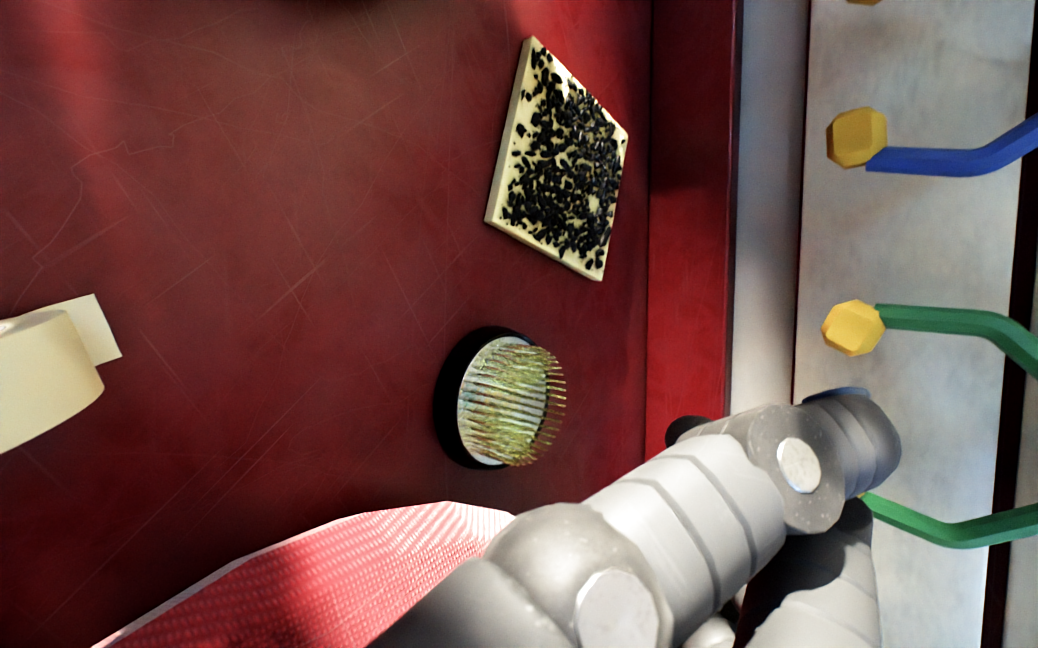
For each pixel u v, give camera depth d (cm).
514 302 26.8
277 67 17.2
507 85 25.5
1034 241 24.0
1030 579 24.3
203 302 15.9
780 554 10.4
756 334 34.0
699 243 34.5
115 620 14.7
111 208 14.1
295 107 17.7
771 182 32.7
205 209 15.8
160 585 15.5
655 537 7.7
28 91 12.8
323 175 18.6
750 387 34.5
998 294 24.3
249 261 16.9
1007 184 23.8
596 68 31.1
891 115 26.5
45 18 12.9
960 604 26.1
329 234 18.9
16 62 12.6
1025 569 24.4
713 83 33.1
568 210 28.6
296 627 13.1
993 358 24.6
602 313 33.2
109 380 14.3
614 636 6.6
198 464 16.1
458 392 22.6
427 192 22.2
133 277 14.6
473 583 6.9
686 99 34.4
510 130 24.9
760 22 32.4
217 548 16.7
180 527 15.8
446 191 22.9
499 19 24.8
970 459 25.4
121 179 14.3
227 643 12.3
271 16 17.0
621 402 35.8
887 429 10.9
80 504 14.0
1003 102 23.7
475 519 19.5
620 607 6.8
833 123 24.4
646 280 37.5
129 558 14.9
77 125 13.5
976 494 25.4
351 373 19.9
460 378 22.6
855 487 10.4
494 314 25.7
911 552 27.3
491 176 25.0
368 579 14.8
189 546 16.1
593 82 31.0
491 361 23.1
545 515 7.9
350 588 14.4
